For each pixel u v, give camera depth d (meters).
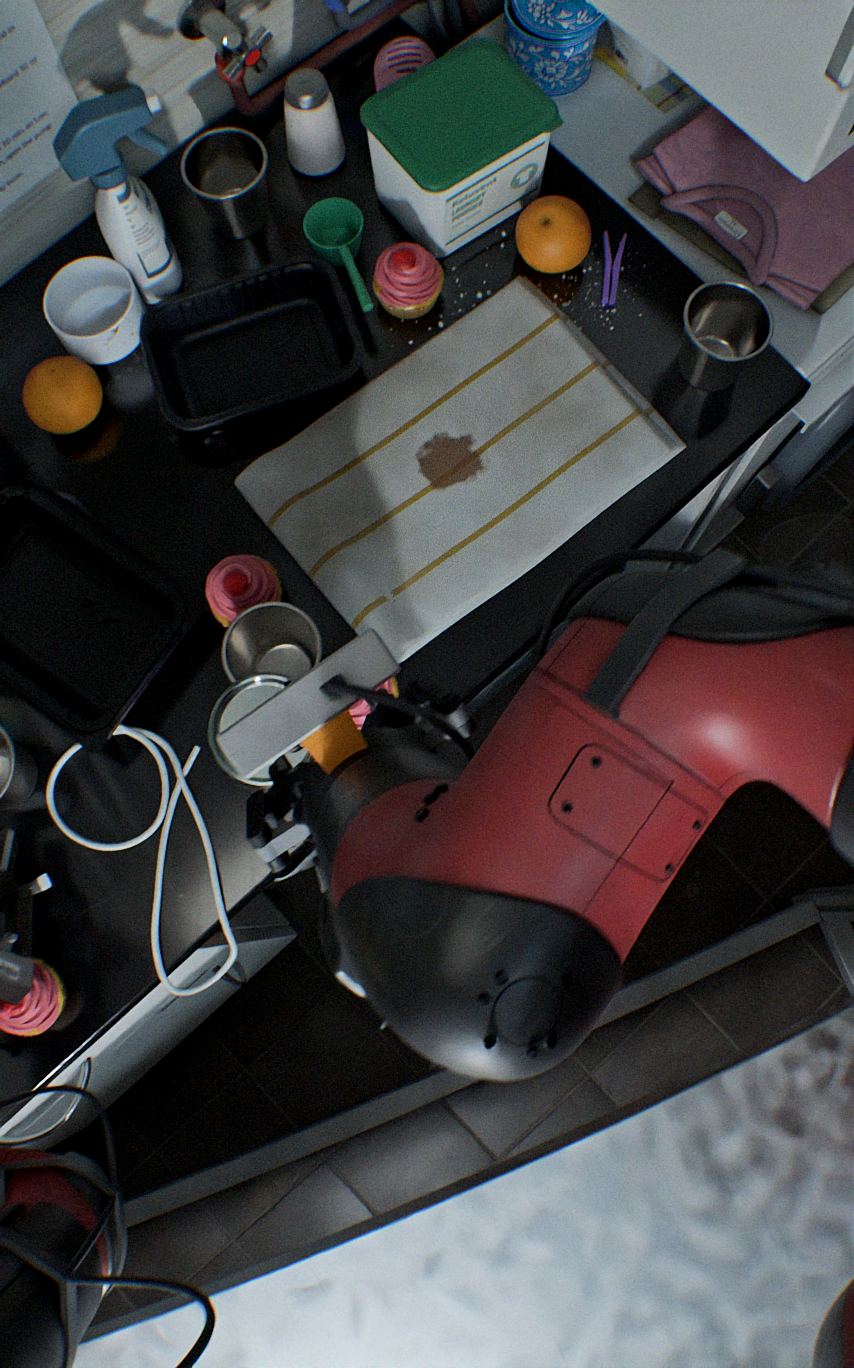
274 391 1.012
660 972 1.667
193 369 1.016
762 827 1.848
